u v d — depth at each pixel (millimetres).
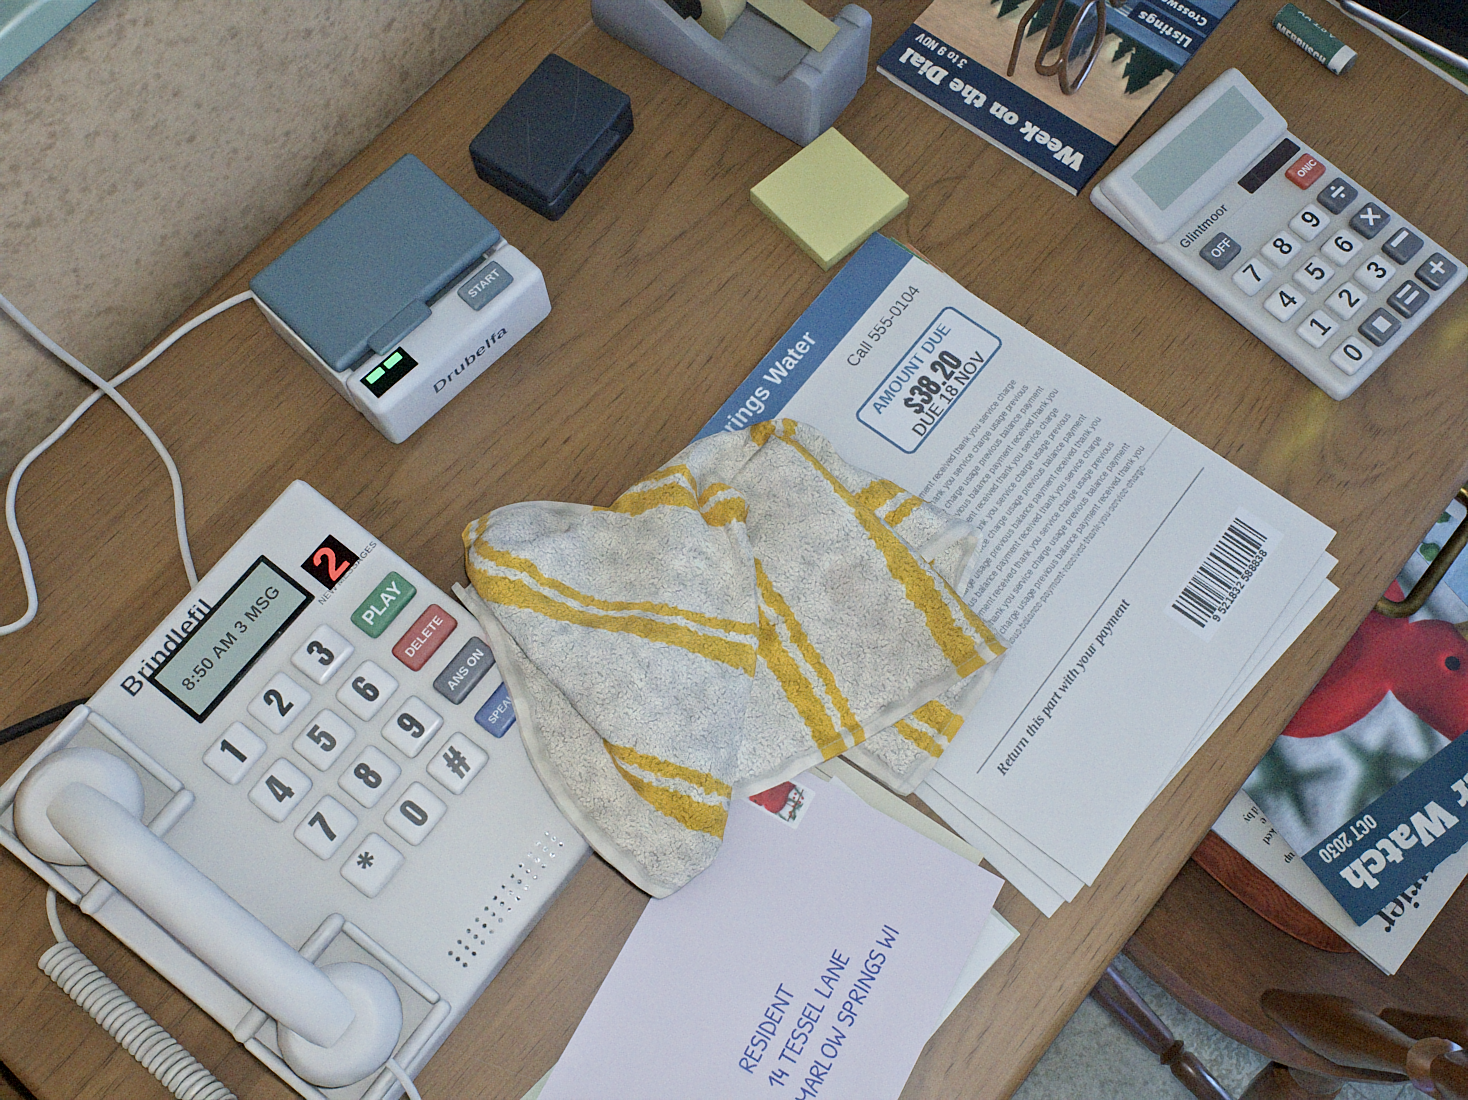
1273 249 733
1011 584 691
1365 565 694
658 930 629
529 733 629
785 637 664
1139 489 706
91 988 623
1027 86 788
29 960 642
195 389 739
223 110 708
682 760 614
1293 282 732
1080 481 709
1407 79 791
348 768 625
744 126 788
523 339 746
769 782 645
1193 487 706
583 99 763
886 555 657
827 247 749
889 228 764
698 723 621
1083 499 705
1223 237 736
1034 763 661
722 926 629
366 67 773
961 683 657
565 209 768
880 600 658
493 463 722
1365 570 694
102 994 623
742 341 743
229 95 705
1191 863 957
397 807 623
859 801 647
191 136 702
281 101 737
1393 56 796
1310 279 726
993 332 738
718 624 650
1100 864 645
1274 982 929
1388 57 796
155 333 773
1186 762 662
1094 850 647
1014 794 656
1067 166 770
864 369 732
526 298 714
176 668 631
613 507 692
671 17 760
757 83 760
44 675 688
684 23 761
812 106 746
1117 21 802
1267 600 686
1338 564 695
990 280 752
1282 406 724
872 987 620
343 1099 596
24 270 671
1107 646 679
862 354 735
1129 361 735
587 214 771
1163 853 649
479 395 735
